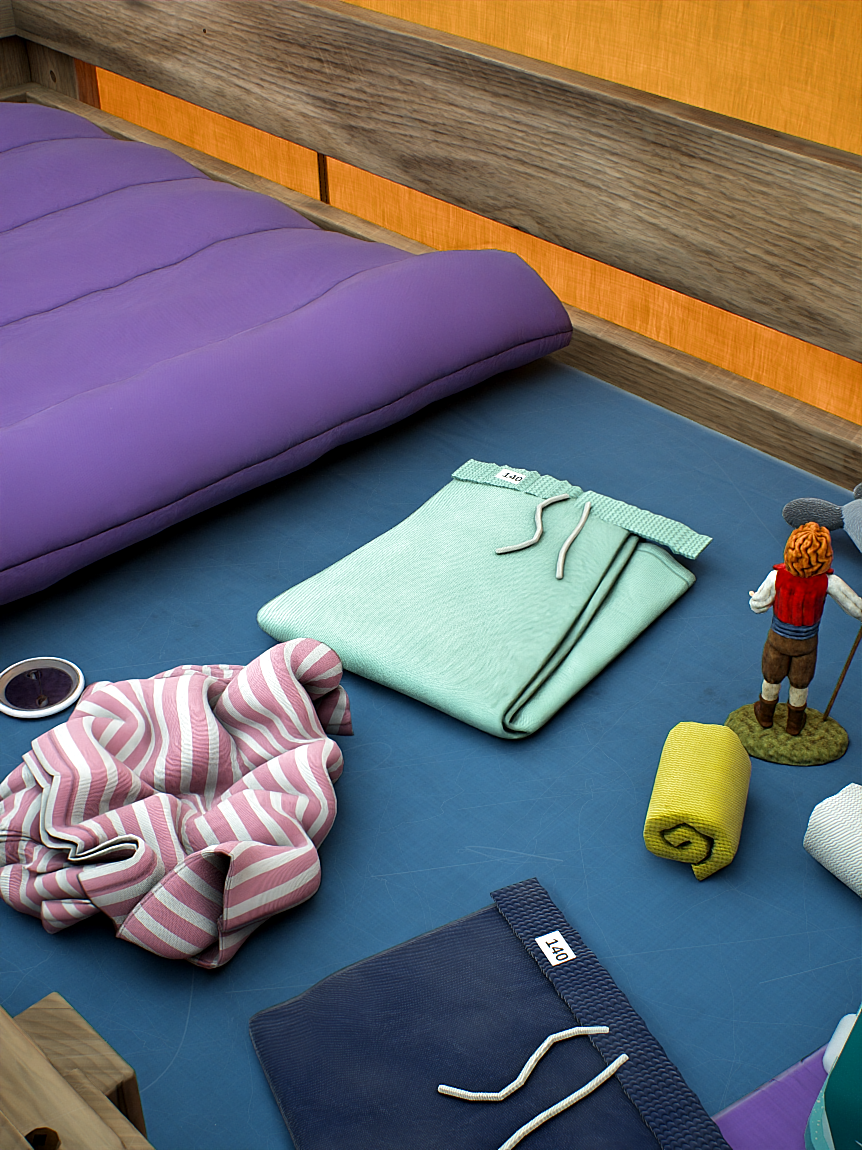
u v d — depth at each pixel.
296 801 0.808
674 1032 0.746
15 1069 0.422
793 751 0.896
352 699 0.948
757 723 0.915
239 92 1.556
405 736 0.921
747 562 1.065
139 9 1.621
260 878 0.764
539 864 0.836
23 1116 0.410
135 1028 0.749
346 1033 0.730
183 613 1.020
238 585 1.046
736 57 1.257
